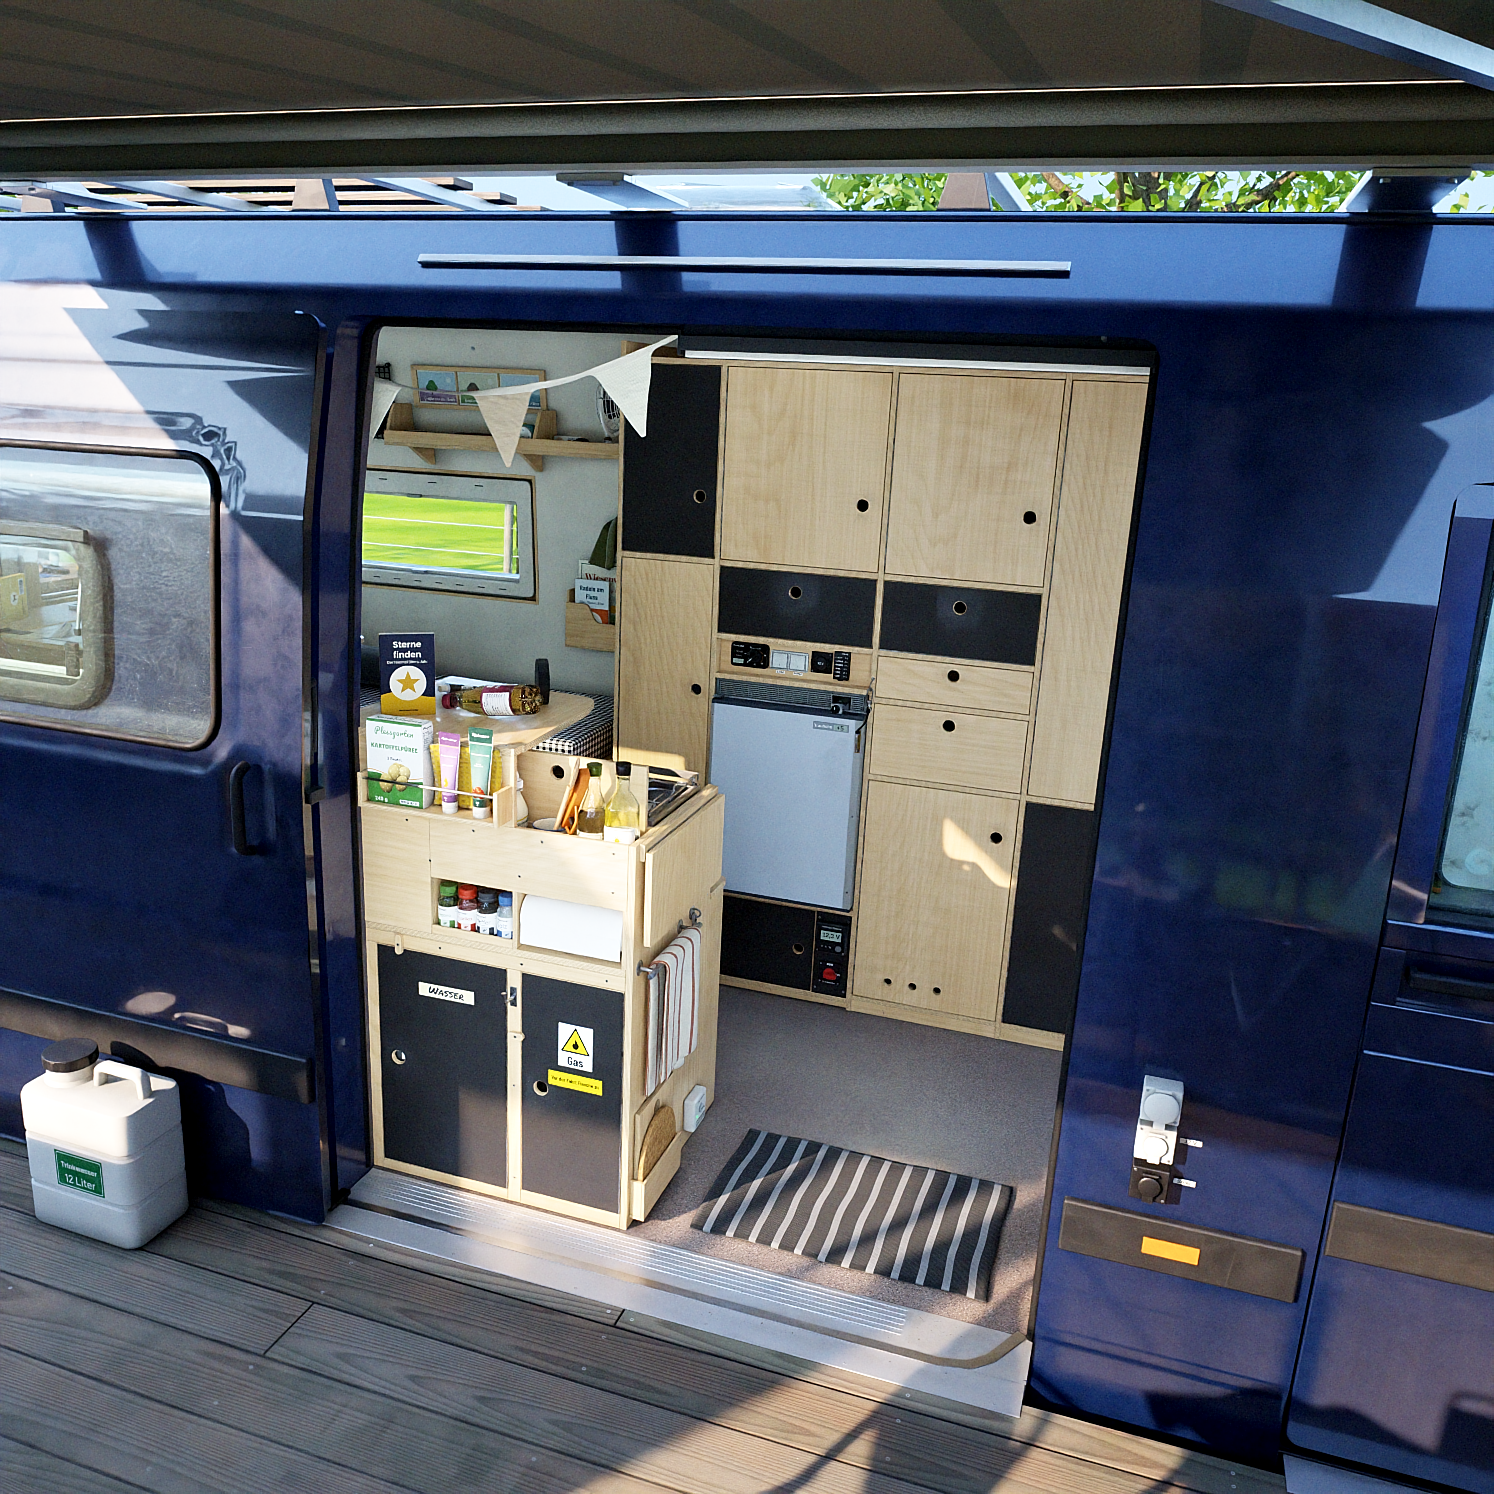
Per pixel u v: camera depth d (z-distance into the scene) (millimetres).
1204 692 1912
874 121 1837
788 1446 2116
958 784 3381
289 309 2354
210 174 2205
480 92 1887
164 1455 2033
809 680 3482
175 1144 2561
